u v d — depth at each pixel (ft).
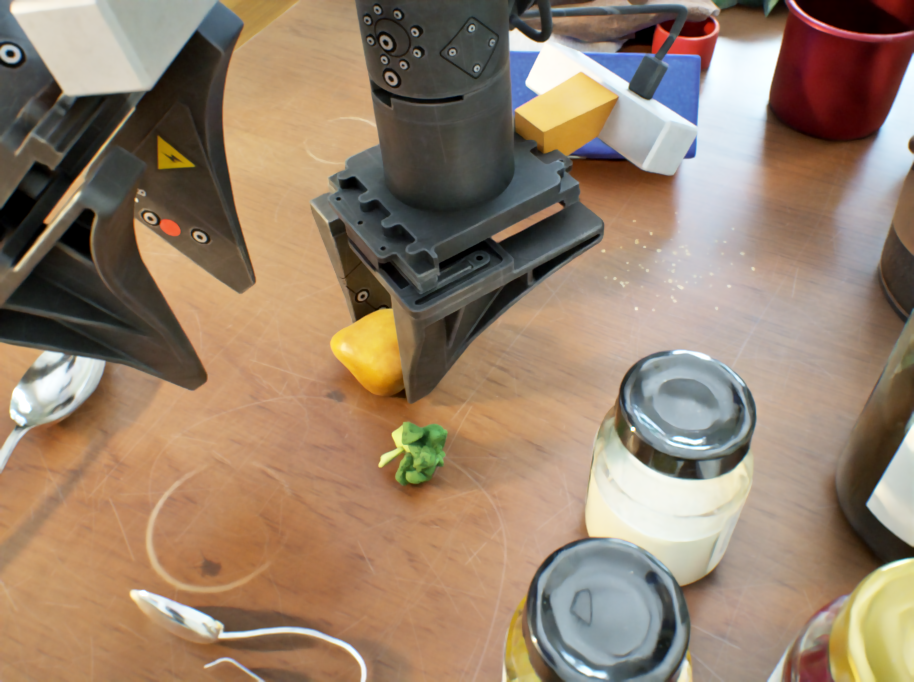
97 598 1.165
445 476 1.291
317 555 1.204
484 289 1.184
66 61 0.652
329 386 1.414
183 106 0.985
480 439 1.337
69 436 1.352
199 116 0.994
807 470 1.289
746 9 2.283
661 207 1.720
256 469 1.304
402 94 1.065
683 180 1.779
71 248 0.845
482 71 1.053
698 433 0.996
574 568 0.881
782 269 1.591
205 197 1.082
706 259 1.613
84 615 1.148
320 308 1.538
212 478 1.294
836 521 1.229
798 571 1.177
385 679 1.084
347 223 1.215
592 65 1.386
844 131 1.837
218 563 1.198
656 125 1.251
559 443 1.329
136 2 0.642
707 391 1.038
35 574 1.190
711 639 1.114
